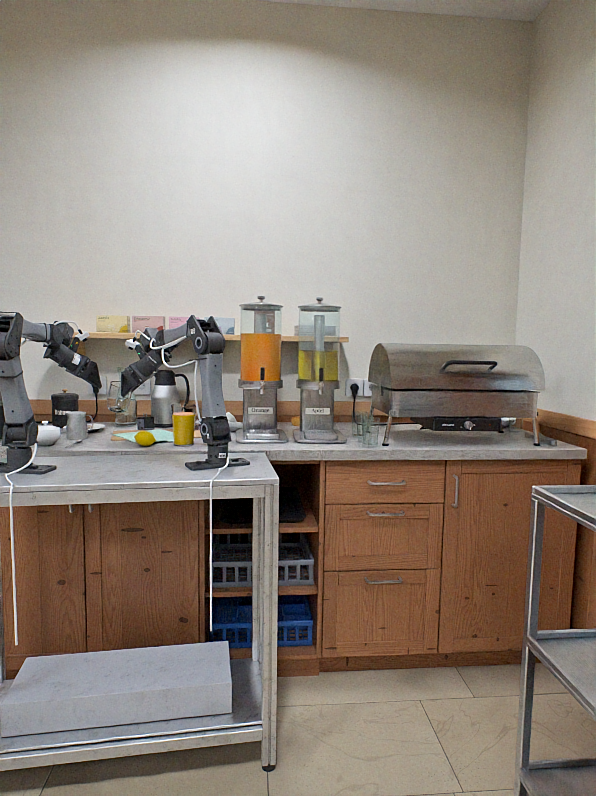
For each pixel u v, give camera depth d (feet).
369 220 8.282
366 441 6.798
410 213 8.329
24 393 4.947
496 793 5.000
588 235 6.822
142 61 7.752
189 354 8.238
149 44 7.737
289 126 8.031
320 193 8.173
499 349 6.767
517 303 8.631
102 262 7.983
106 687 5.173
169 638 6.371
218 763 5.306
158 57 7.766
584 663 4.014
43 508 6.079
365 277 8.367
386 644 6.614
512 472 6.536
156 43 7.744
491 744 5.619
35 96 7.668
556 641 4.311
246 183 8.058
